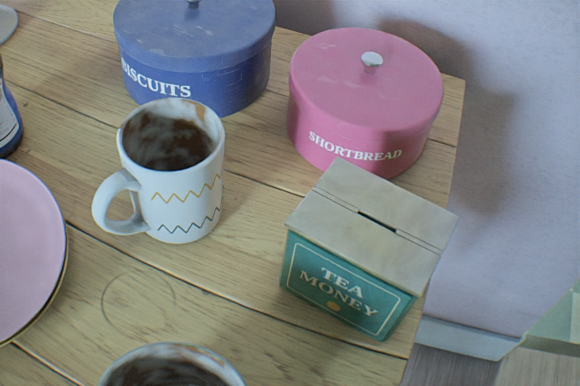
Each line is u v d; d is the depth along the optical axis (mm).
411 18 593
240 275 379
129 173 355
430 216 318
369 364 315
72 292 358
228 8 526
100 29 641
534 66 548
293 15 665
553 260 700
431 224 312
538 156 612
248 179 459
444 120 520
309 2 644
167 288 368
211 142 406
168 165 443
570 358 884
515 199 669
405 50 495
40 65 581
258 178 460
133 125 391
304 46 497
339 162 358
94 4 689
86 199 433
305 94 442
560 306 1009
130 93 536
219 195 394
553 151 596
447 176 458
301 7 653
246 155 481
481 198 698
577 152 578
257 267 386
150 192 356
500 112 605
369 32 519
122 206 429
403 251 297
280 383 306
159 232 390
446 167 468
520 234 702
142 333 335
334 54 486
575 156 583
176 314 350
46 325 332
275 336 337
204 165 349
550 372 867
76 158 470
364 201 330
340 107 429
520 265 740
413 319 343
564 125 568
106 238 402
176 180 344
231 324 345
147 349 255
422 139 448
